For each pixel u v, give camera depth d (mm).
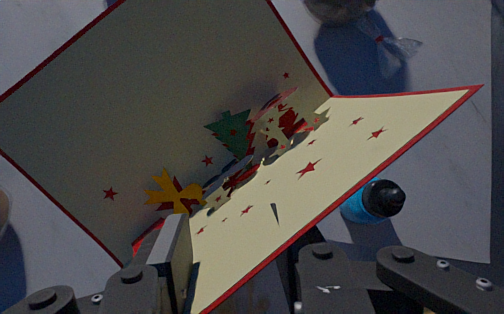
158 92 181
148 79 178
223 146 196
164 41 176
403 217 373
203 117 190
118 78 175
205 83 186
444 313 63
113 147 183
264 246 97
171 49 177
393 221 371
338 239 360
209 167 197
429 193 382
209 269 111
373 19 421
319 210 92
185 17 175
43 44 367
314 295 59
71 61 167
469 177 391
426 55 419
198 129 191
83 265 326
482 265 372
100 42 169
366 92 399
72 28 375
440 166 390
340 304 56
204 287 101
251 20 183
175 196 187
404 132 98
